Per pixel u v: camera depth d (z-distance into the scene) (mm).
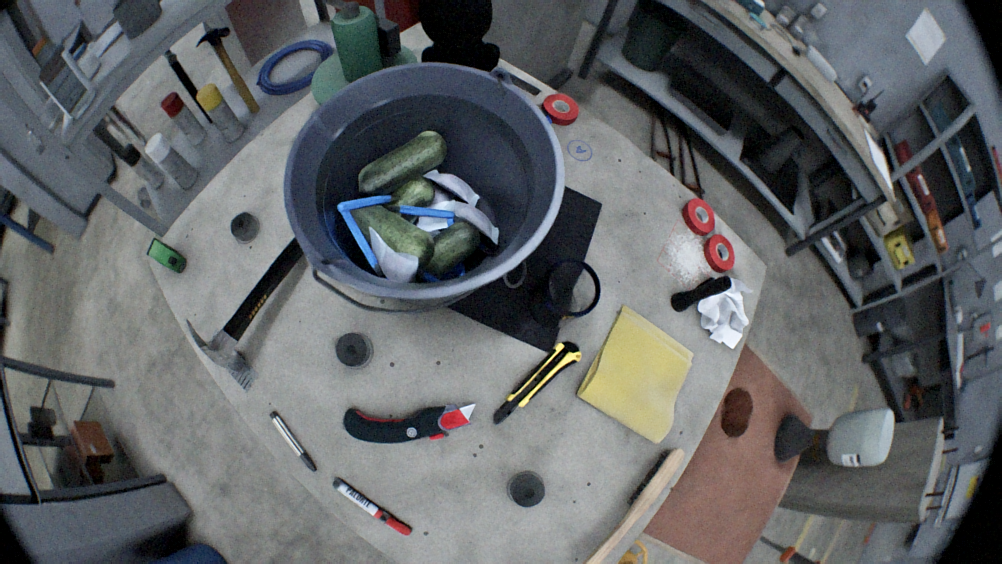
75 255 1064
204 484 873
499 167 494
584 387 500
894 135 811
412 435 435
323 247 320
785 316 1378
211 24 990
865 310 1328
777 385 795
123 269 1113
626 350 522
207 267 502
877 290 1443
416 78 406
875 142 822
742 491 672
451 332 515
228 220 537
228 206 546
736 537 613
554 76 1624
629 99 1740
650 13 1443
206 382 1031
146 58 347
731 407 857
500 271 311
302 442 430
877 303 1190
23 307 786
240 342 469
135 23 338
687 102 1503
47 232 1045
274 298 501
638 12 1341
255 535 839
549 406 489
